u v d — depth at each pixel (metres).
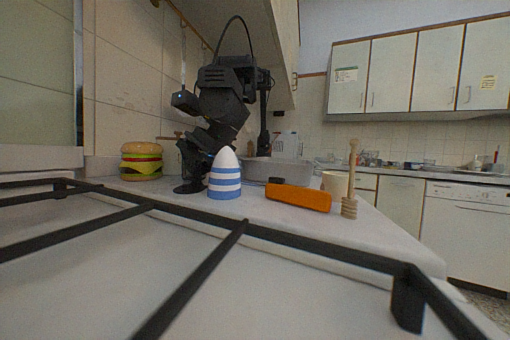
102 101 0.323
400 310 0.086
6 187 0.196
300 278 0.116
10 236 0.143
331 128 1.713
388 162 1.291
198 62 0.586
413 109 1.199
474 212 0.915
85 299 0.091
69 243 0.139
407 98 1.210
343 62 1.362
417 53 1.181
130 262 0.121
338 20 1.660
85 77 0.296
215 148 0.244
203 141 0.246
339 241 0.138
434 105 1.154
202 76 0.193
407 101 1.210
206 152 0.230
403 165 1.470
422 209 0.997
